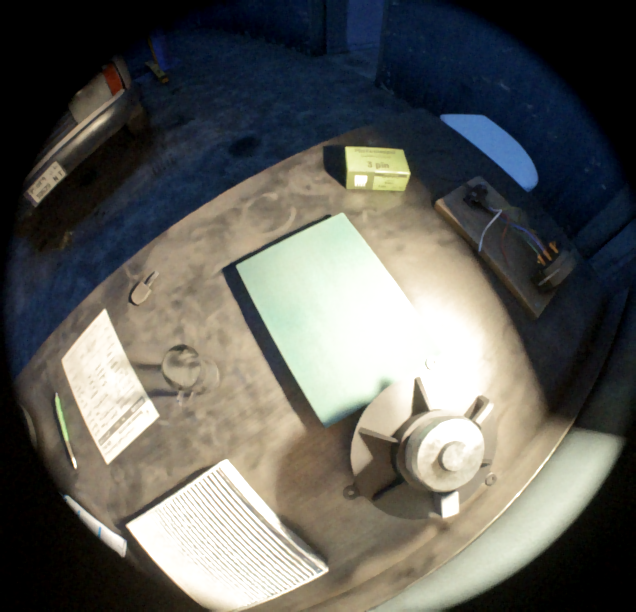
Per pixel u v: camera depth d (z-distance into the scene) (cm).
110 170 176.6
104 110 110.2
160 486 29.9
